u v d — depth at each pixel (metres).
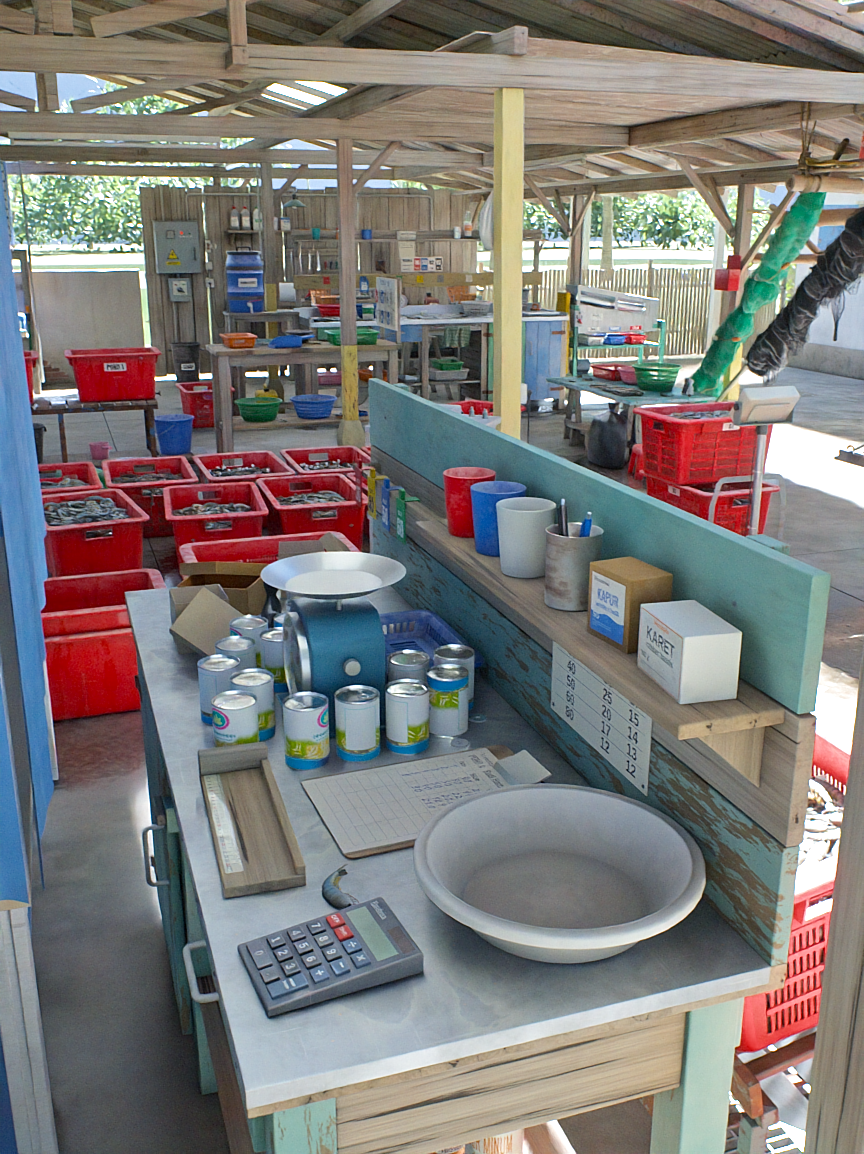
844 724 3.747
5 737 1.357
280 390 10.095
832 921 1.142
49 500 5.602
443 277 10.263
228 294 9.588
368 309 9.651
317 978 1.166
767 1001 1.632
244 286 9.485
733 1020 1.281
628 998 1.168
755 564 1.173
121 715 3.828
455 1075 1.182
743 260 8.049
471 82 4.475
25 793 1.708
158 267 11.977
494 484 1.719
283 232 12.248
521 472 1.747
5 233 2.527
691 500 5.205
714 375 8.014
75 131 6.553
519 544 1.556
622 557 1.356
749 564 1.183
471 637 2.045
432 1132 1.195
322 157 9.693
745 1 4.796
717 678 1.157
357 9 6.629
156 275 12.154
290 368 12.310
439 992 1.178
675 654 1.157
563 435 9.045
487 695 1.932
